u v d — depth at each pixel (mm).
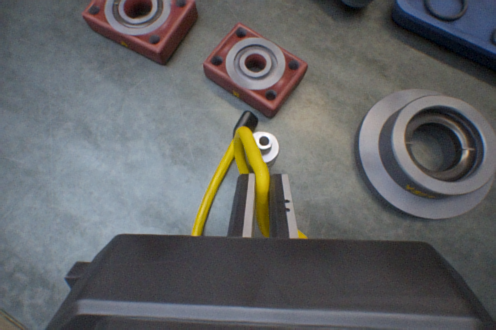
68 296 76
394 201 187
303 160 203
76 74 218
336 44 224
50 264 187
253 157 135
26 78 217
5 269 186
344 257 71
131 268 70
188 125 208
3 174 200
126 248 76
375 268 68
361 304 60
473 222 193
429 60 221
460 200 187
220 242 77
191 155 203
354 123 209
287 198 117
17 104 212
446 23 225
